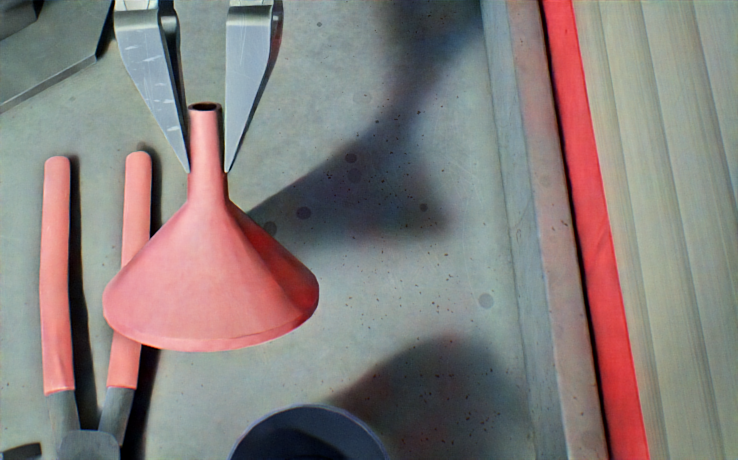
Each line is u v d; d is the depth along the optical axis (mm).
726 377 372
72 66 770
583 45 542
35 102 766
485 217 726
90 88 772
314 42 790
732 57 360
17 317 693
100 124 758
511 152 702
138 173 731
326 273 707
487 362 680
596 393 591
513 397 670
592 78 527
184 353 682
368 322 692
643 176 454
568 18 647
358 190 735
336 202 731
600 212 590
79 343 685
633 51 464
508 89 706
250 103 592
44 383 663
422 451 655
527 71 685
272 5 584
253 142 752
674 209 418
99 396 670
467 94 770
